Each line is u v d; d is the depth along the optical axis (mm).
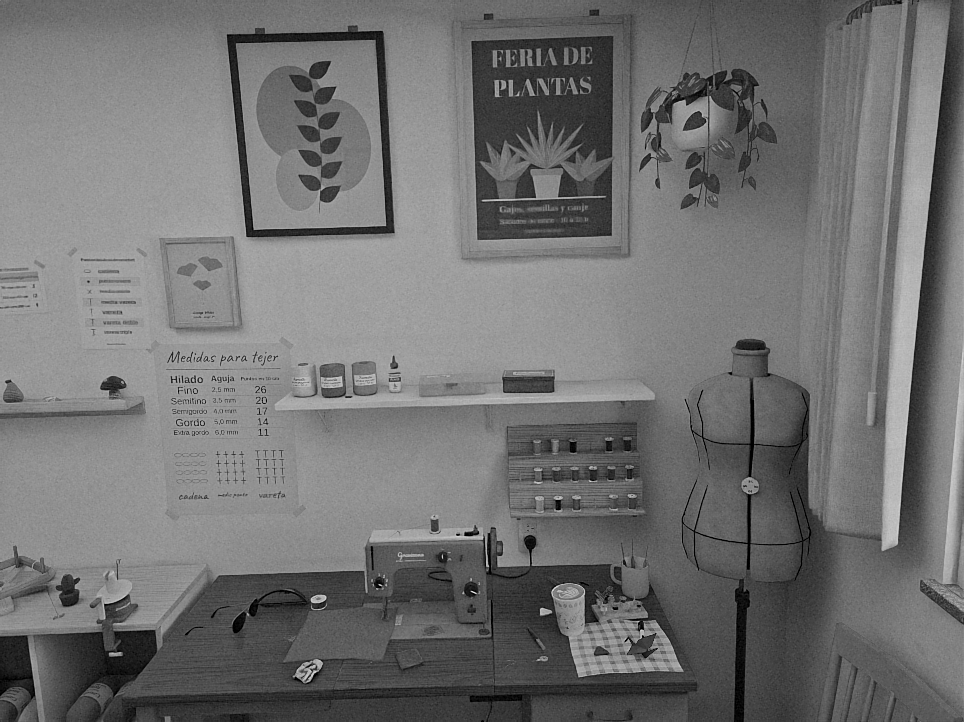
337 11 1938
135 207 2035
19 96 1983
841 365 1485
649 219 2033
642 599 1989
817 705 2068
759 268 2057
